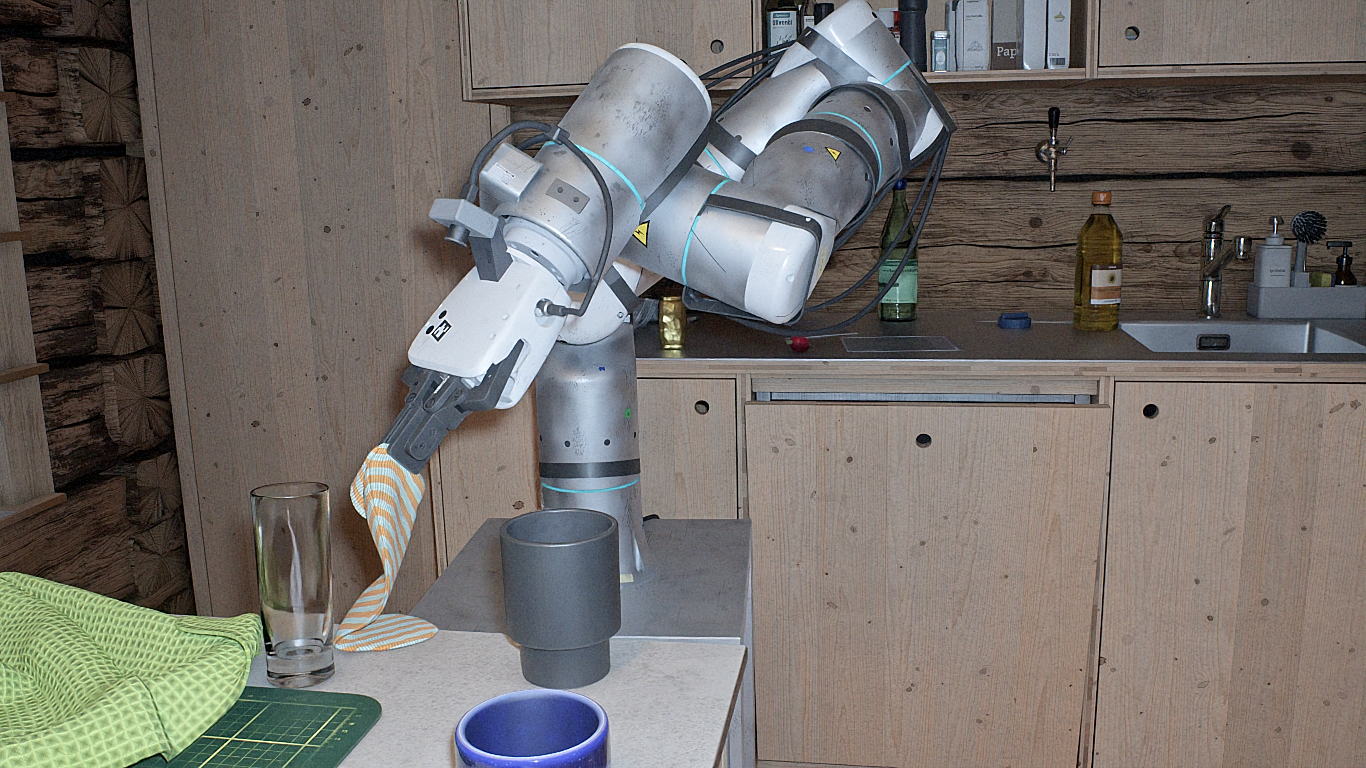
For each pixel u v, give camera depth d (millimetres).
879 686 2075
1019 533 1917
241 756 673
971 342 2122
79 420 2623
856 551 1981
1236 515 1932
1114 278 2238
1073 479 1866
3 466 2373
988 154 2461
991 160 2463
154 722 639
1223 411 1902
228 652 718
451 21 2581
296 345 2808
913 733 2101
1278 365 1862
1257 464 1909
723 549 1500
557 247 856
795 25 2209
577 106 894
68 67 2553
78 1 2560
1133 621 2000
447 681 776
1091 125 2411
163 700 671
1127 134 2400
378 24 2611
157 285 2870
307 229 2742
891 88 1209
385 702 747
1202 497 1936
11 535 2385
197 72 2711
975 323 2381
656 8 2223
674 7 2217
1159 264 2441
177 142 2756
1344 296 2290
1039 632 1980
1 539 2356
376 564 2891
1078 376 1932
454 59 2597
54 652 757
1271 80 2209
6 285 2357
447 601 1343
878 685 2074
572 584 736
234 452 2899
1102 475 1855
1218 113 2363
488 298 837
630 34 2242
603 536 745
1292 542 1924
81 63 2558
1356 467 1881
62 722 621
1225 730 2010
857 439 1903
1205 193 2395
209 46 2693
